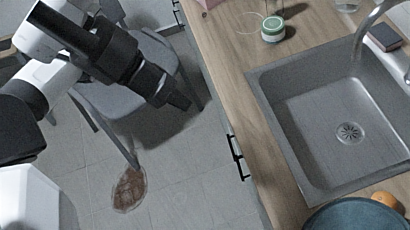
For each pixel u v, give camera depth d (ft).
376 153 3.871
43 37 1.816
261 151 3.533
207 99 7.838
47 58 1.884
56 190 1.946
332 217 2.782
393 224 2.675
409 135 3.734
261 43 4.301
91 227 6.698
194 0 4.955
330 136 4.080
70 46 1.768
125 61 1.947
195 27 4.655
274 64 4.082
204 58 4.333
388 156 3.827
